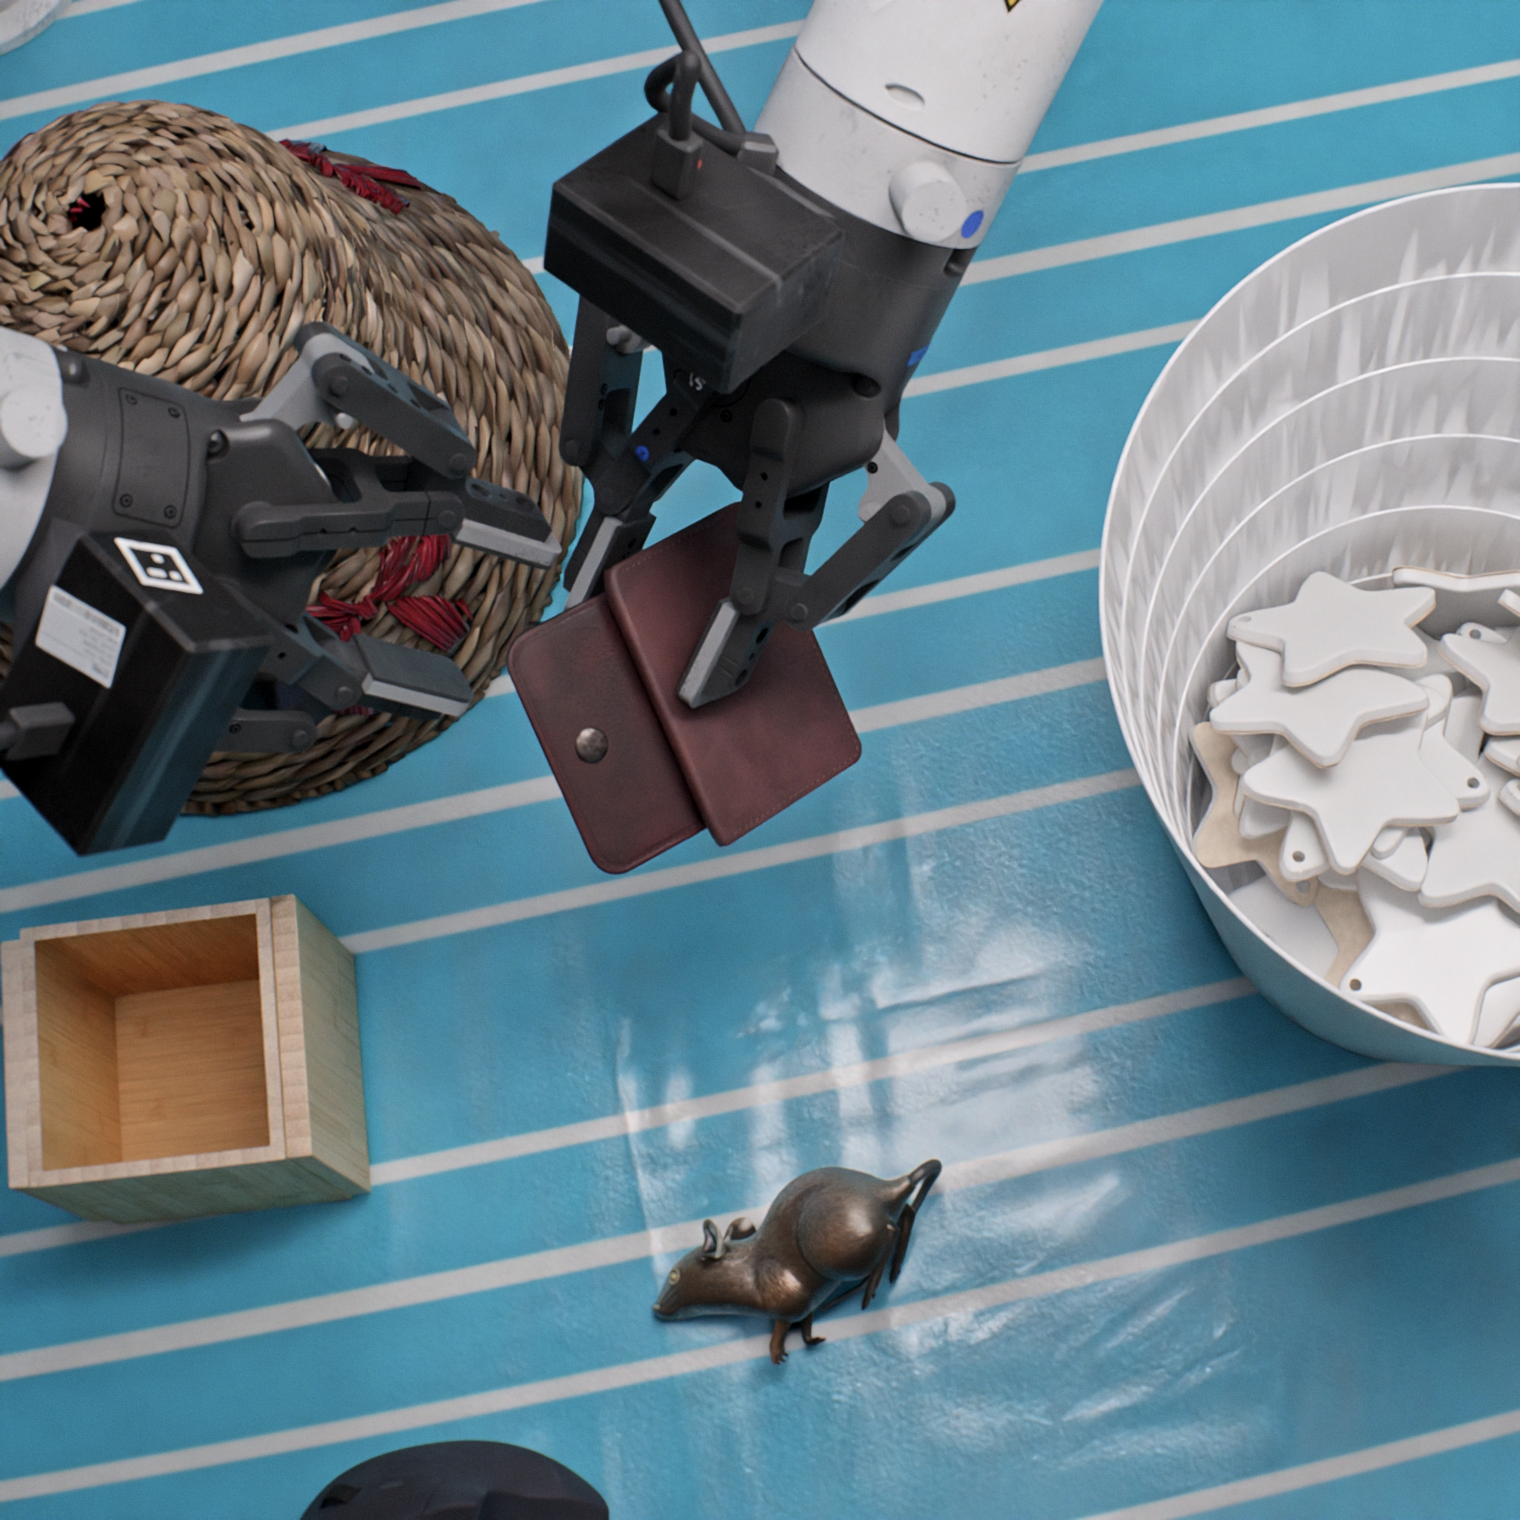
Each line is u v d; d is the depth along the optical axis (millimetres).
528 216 1161
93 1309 985
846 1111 1010
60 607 630
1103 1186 996
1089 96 1177
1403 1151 998
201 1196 955
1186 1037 1017
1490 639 1017
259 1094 1008
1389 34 1186
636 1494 956
